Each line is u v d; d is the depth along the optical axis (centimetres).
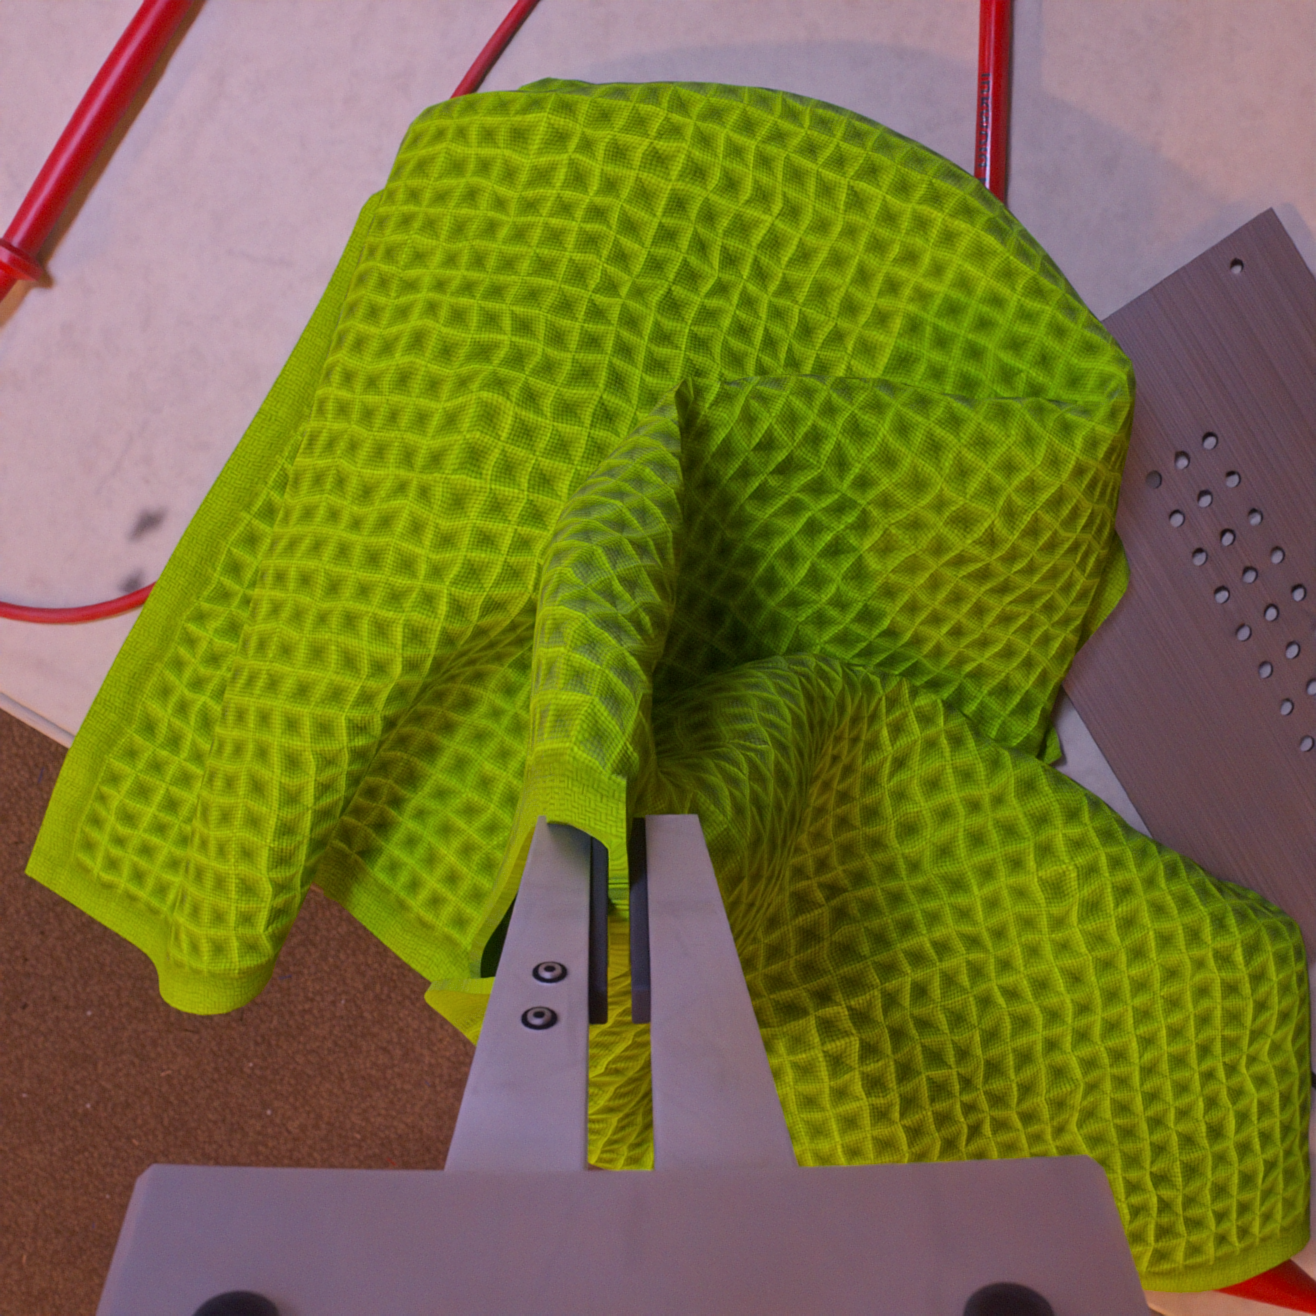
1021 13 34.7
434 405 30.6
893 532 30.6
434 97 34.7
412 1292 10.3
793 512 30.4
